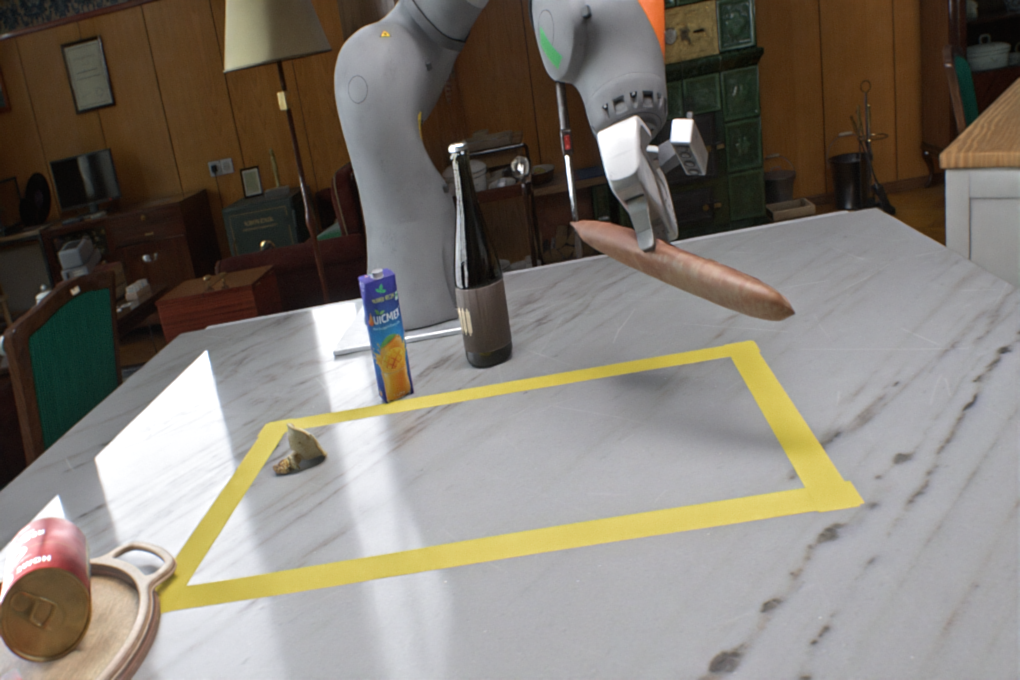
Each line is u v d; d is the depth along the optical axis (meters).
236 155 5.486
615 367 1.143
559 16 0.975
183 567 0.871
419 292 1.430
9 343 1.703
